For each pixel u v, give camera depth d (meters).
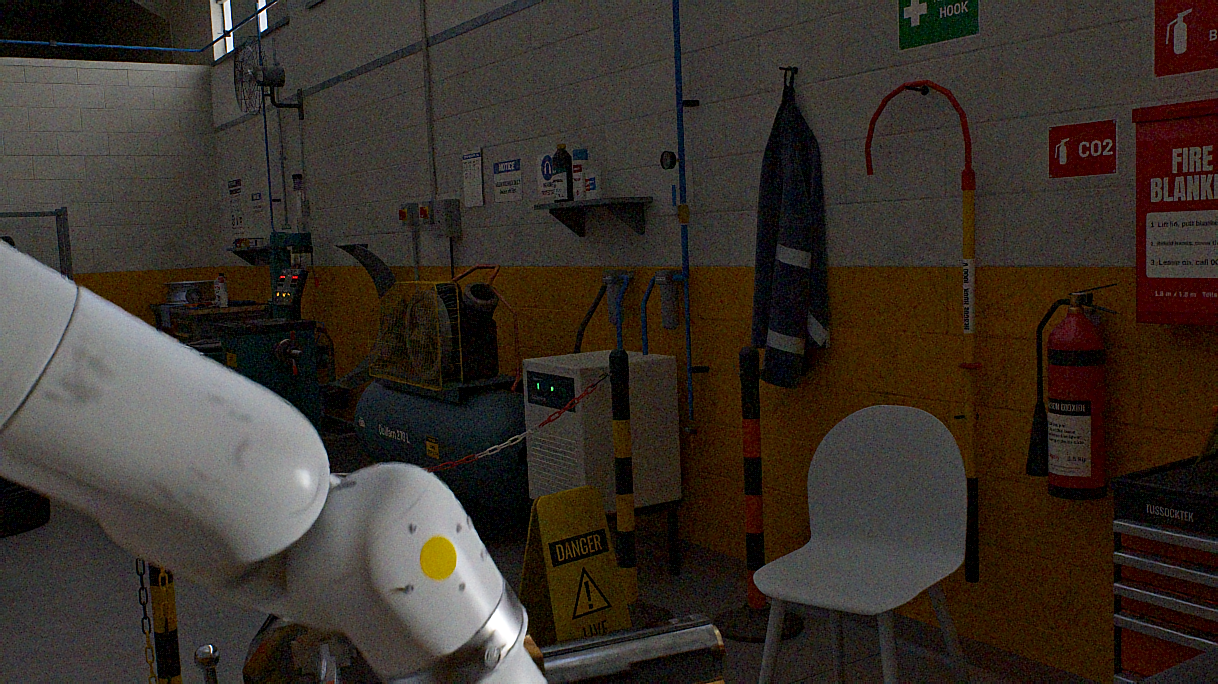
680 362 4.403
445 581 0.523
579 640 2.604
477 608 0.534
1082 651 2.987
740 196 4.007
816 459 3.047
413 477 0.532
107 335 0.435
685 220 4.162
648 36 4.391
